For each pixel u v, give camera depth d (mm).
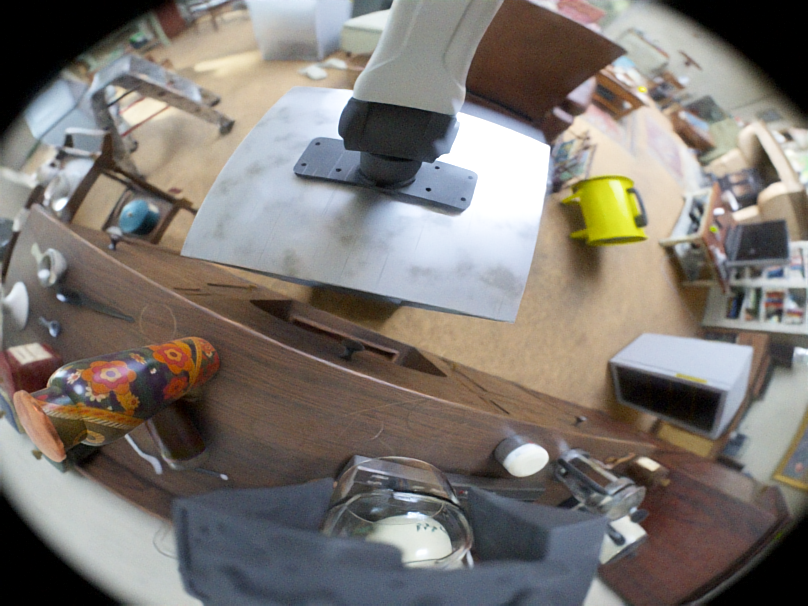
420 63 75
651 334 1439
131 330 236
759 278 1301
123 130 525
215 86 812
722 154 1267
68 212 276
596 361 1442
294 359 284
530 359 1338
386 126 130
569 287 1349
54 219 168
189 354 208
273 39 609
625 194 948
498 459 330
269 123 225
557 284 1332
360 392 301
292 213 248
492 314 297
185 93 575
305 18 444
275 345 279
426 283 281
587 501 258
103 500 137
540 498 386
